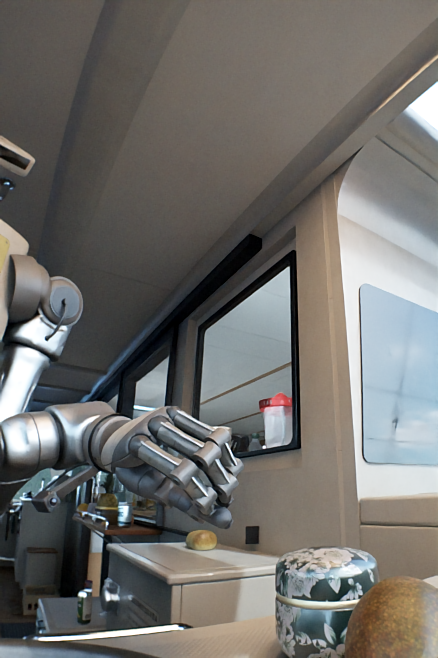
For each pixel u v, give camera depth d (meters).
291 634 0.265
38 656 0.184
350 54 0.855
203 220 1.443
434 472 1.018
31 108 0.948
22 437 0.378
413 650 0.174
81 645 0.195
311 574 0.273
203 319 1.921
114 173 1.205
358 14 0.762
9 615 2.746
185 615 0.702
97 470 0.402
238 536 1.190
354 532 0.820
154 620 0.749
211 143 1.112
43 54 0.808
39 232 1.464
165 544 1.173
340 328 1.003
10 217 1.367
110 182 1.241
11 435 0.373
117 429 0.403
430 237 1.366
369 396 0.947
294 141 1.110
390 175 1.175
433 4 0.727
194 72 0.897
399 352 1.074
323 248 1.137
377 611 0.200
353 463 0.868
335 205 1.131
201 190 1.296
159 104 0.979
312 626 0.259
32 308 0.672
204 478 1.465
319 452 0.969
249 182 1.266
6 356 0.670
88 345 2.610
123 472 0.344
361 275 1.090
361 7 0.747
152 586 0.790
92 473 0.399
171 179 1.243
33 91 0.900
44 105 0.945
